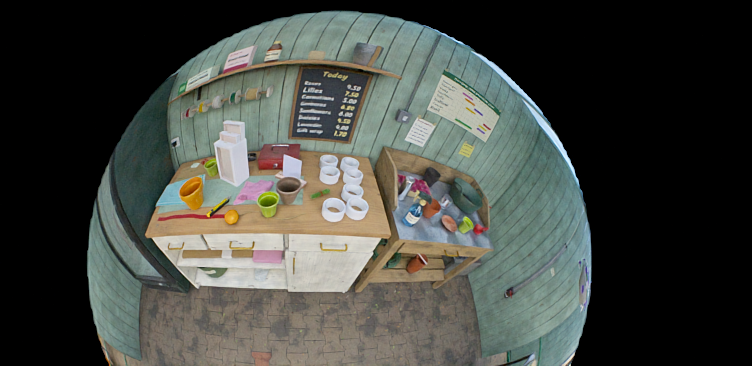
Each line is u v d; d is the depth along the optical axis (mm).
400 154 1161
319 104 814
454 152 1112
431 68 491
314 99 779
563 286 588
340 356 1475
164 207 743
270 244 938
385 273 1633
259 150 1059
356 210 957
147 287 1195
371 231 916
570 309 374
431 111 828
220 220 786
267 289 1600
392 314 1721
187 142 786
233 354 1292
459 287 2014
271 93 673
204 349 1233
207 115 678
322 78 648
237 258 1183
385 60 517
